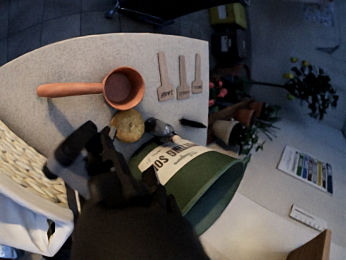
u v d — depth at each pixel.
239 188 0.495
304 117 1.109
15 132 0.131
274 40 1.152
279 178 0.488
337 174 0.310
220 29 1.508
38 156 0.162
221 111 0.780
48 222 0.130
